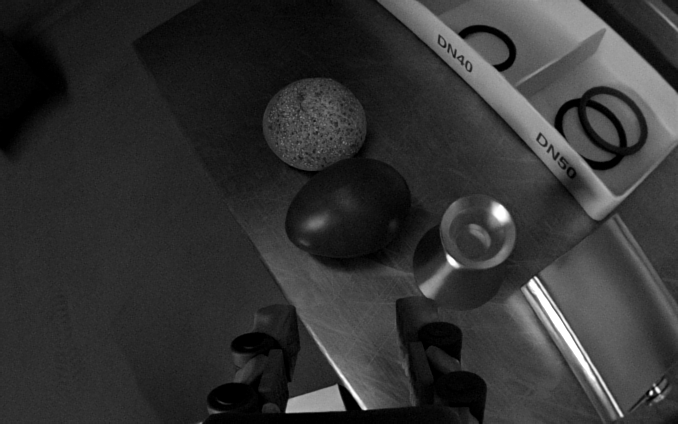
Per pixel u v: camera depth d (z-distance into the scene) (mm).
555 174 320
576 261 280
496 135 340
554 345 282
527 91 333
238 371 129
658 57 339
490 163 332
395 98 357
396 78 364
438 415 51
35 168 1336
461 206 257
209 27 403
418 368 117
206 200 1237
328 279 311
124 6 1576
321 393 434
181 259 1182
